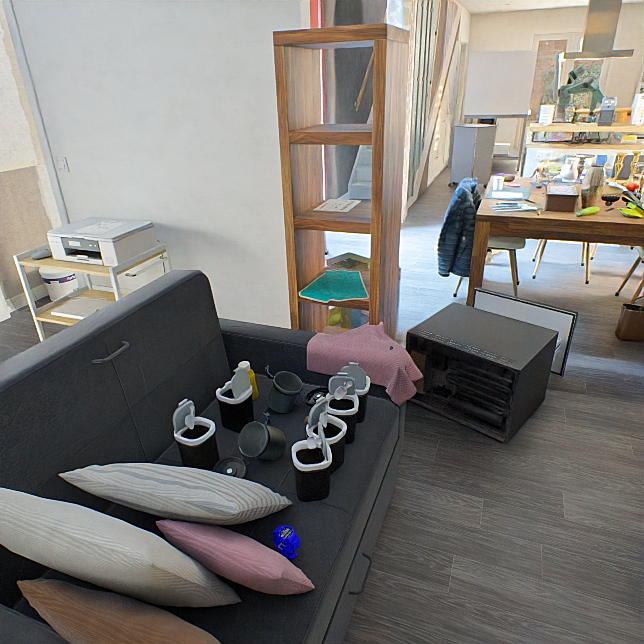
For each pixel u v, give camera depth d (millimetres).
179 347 1741
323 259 2315
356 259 3218
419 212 6125
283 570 981
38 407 1241
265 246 2464
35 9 2364
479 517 1882
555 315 2592
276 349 1966
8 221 3648
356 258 3236
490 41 9468
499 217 2961
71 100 2513
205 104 2253
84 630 802
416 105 6004
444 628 1508
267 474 1490
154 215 2636
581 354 2941
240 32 2057
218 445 1616
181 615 1103
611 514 1876
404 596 1605
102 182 2669
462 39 8687
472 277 3183
